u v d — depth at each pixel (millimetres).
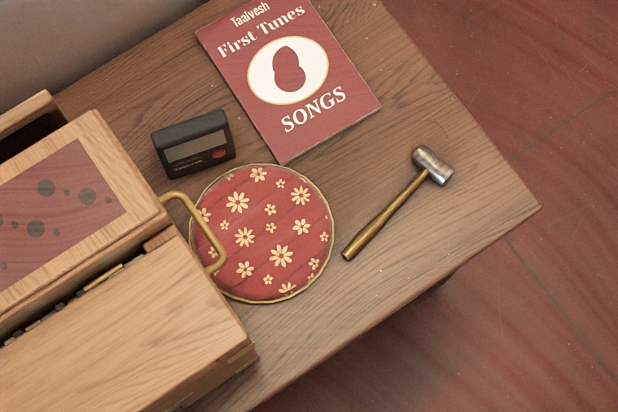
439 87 1113
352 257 1048
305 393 1507
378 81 1115
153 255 845
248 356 951
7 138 853
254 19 1124
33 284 808
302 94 1099
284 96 1098
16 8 949
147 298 834
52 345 823
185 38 1128
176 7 1144
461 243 1062
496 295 1553
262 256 1038
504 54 1670
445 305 1548
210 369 868
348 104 1096
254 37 1118
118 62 1119
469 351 1527
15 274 809
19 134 853
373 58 1123
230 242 1042
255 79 1103
